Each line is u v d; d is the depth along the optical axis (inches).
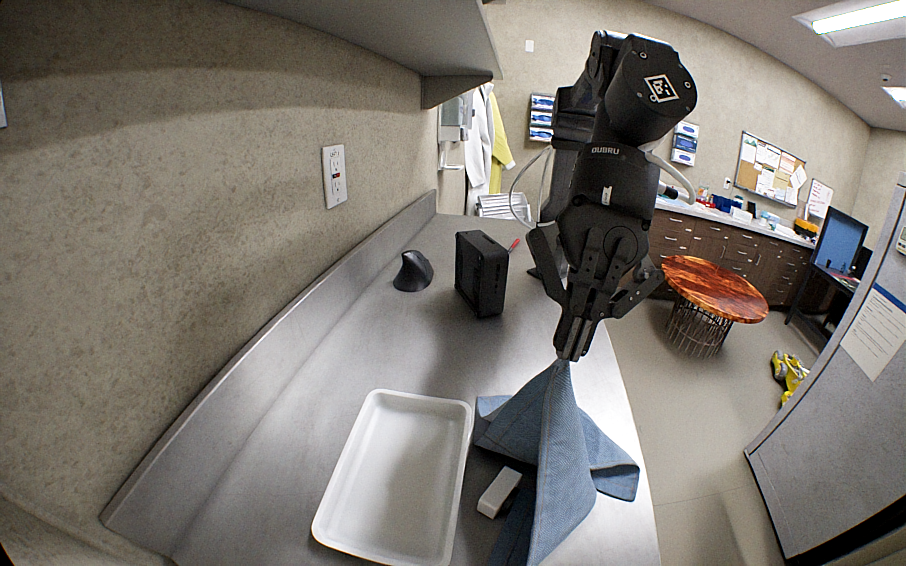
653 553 6.78
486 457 12.16
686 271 67.96
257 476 9.30
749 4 35.17
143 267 6.50
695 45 64.50
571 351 8.77
